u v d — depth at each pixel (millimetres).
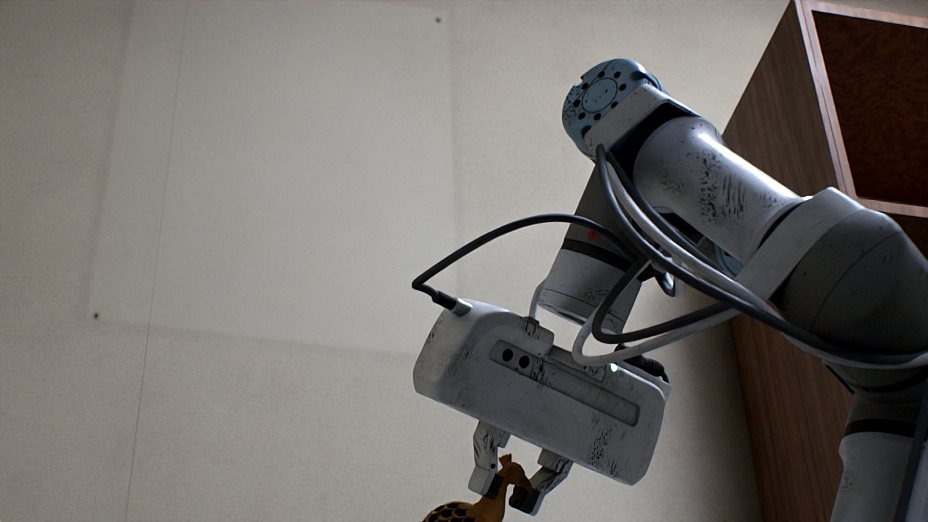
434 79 2096
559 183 2028
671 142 942
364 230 1906
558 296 1098
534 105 2108
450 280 1887
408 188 1964
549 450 1107
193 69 2009
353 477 1688
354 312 1826
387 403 1757
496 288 1896
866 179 2085
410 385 1779
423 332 1830
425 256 1902
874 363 809
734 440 1833
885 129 2012
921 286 807
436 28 2159
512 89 2117
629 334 896
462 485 1712
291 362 1763
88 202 1839
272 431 1701
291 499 1655
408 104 2056
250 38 2067
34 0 2022
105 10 2039
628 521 1731
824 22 1868
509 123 2076
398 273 1876
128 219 1836
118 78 1971
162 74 1992
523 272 1921
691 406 1850
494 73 2129
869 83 1948
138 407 1683
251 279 1822
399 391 1771
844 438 876
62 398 1669
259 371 1746
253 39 2067
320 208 1912
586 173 2050
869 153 2046
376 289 1854
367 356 1791
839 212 830
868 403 868
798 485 1676
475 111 2076
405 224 1927
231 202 1887
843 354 806
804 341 806
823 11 1856
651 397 1144
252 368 1746
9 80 1928
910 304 802
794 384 1717
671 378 1870
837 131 1722
